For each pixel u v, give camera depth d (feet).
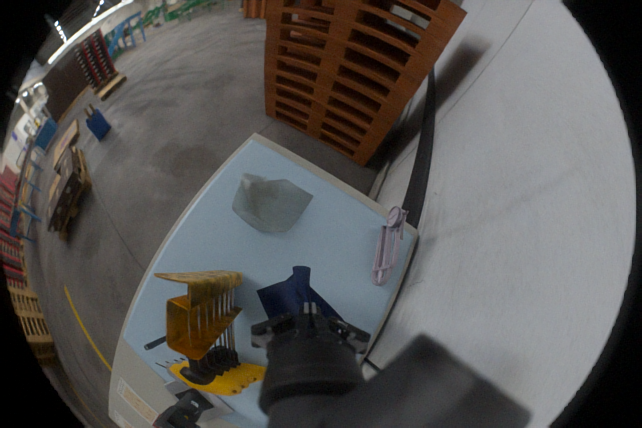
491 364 0.312
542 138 0.461
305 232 1.490
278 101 5.154
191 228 1.304
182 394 0.640
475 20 1.633
